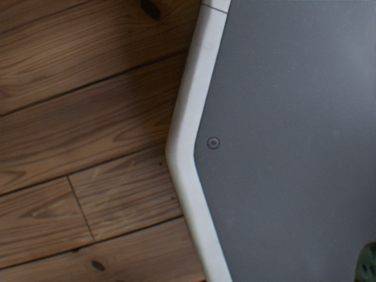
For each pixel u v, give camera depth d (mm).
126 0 572
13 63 554
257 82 321
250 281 315
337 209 324
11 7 556
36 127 554
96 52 565
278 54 324
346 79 328
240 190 317
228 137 318
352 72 328
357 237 325
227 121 318
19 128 551
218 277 314
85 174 558
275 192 320
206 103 317
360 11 331
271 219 319
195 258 567
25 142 551
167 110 572
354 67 329
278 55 324
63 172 555
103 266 554
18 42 555
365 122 328
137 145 566
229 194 316
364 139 328
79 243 553
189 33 578
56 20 562
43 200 551
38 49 558
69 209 554
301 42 326
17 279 541
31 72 556
